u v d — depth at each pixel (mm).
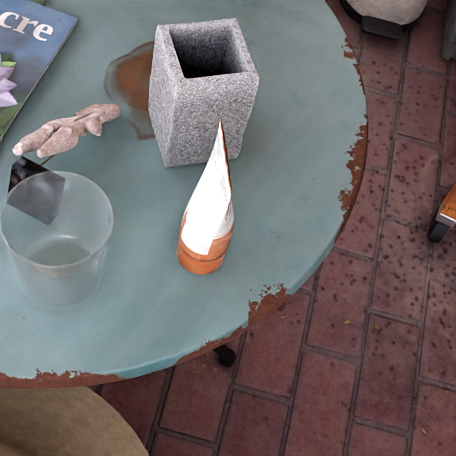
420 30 1858
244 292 635
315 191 696
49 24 736
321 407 1346
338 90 761
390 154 1653
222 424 1307
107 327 603
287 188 693
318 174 706
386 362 1407
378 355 1411
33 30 729
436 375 1408
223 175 537
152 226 653
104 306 611
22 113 692
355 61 784
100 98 713
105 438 808
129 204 661
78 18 758
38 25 733
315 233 674
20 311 598
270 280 644
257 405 1330
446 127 1714
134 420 1286
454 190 1427
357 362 1400
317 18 808
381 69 1772
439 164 1660
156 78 650
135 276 628
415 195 1604
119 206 658
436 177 1638
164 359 598
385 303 1468
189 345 605
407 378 1397
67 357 586
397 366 1406
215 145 560
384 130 1682
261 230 667
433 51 1828
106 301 613
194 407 1312
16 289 607
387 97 1732
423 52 1822
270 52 773
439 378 1406
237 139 670
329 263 1493
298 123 732
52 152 602
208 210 559
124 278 626
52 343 589
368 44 1807
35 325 595
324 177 705
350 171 713
